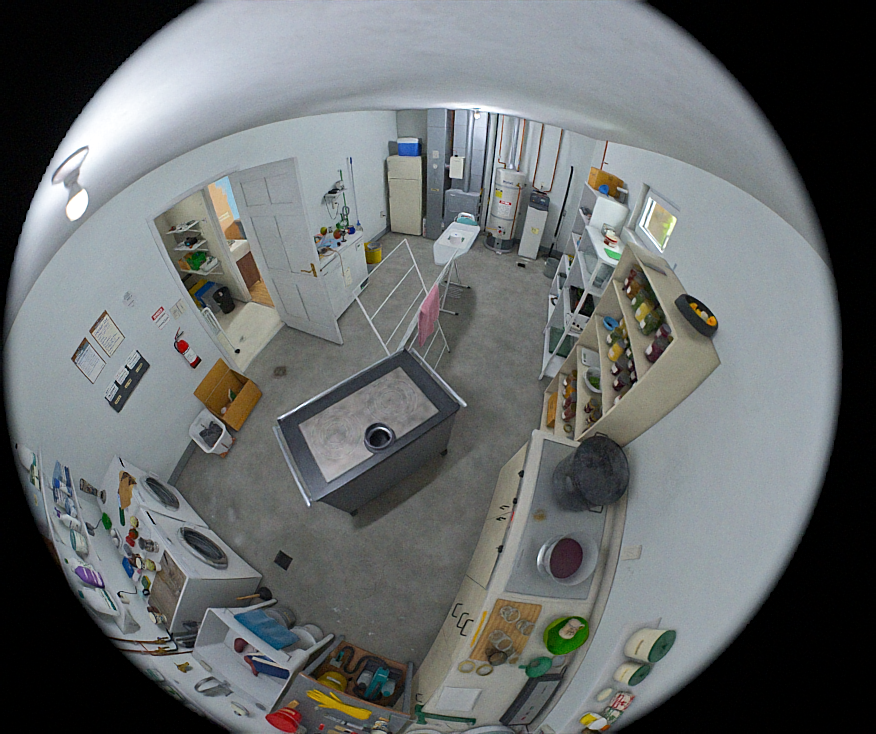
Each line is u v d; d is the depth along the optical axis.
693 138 0.266
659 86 0.134
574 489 0.919
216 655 0.397
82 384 0.694
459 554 1.616
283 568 1.445
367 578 1.479
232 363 2.391
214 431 2.109
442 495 1.929
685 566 0.354
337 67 0.433
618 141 1.500
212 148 1.215
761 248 0.270
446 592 1.417
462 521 1.788
